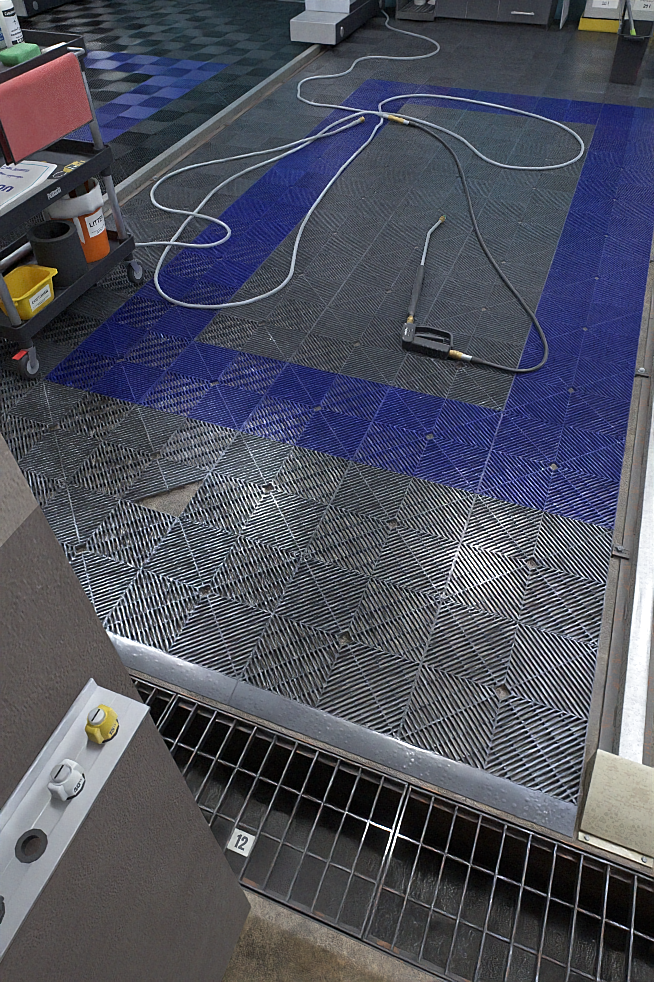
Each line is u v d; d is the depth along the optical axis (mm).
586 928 1503
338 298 2715
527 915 1521
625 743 1428
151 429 2196
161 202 3344
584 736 1492
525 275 2819
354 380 2352
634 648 1580
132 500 1983
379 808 1583
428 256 2938
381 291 2748
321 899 1550
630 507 1943
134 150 3819
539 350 2455
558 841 1360
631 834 1336
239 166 3639
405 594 1744
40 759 460
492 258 2883
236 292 2758
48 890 525
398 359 2428
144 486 2026
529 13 5230
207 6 6096
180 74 4760
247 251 2990
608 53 4915
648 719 1513
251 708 1548
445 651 1627
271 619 1699
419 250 2970
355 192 3392
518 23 5374
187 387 2367
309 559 1822
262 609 1718
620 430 2152
